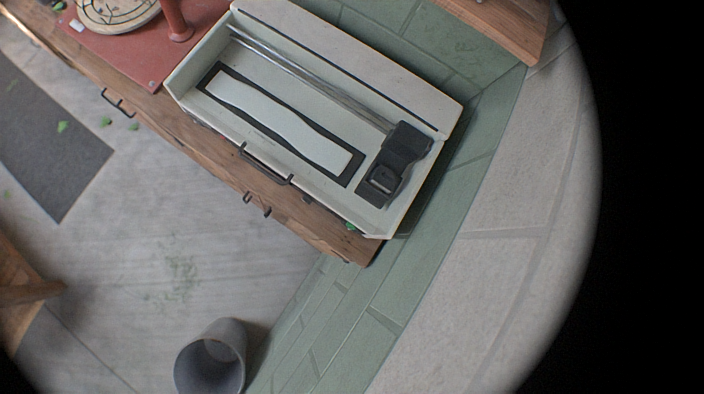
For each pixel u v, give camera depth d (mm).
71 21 952
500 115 596
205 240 1659
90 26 887
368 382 446
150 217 1691
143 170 1759
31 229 1668
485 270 368
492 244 387
